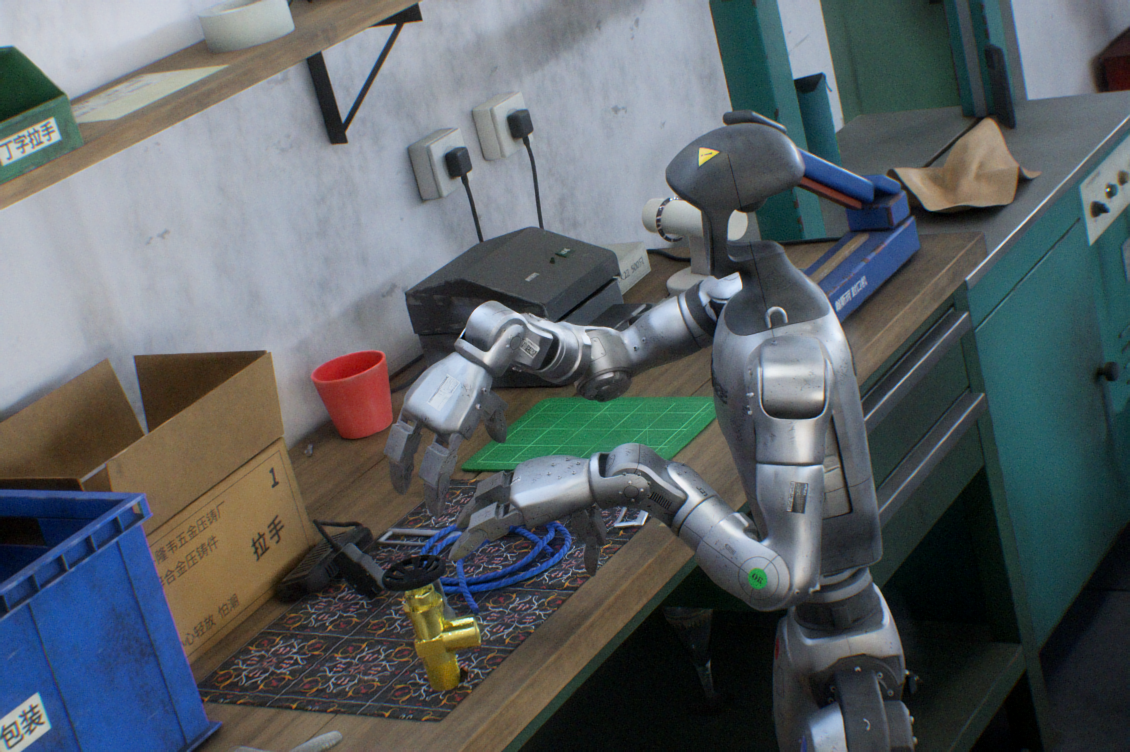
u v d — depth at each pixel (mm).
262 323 3021
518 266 3053
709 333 2399
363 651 2376
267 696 2333
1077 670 3638
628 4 3814
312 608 2515
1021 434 3472
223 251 2958
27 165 2359
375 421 3006
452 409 2252
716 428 2729
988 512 3291
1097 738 3436
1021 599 3360
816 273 2980
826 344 2182
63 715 2115
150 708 2211
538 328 2316
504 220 3499
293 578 2542
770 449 2119
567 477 2201
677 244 3944
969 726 3193
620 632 2419
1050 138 3844
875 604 2366
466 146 3417
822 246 3304
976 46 4030
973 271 3305
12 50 2419
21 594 2073
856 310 3005
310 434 3102
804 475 2114
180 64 2779
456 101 3397
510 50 3518
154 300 2850
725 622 3660
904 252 3110
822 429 2120
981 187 3613
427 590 2208
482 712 2182
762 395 2118
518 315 2282
